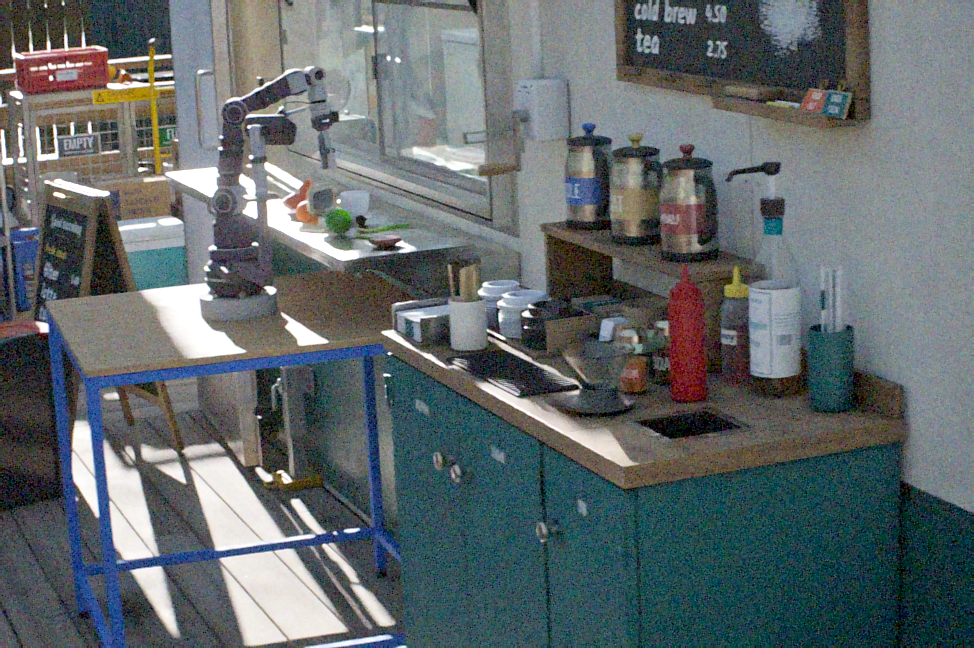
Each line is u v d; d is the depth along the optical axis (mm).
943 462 2796
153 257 7625
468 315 3400
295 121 5537
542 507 3001
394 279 4969
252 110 4272
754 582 2822
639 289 3620
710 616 2805
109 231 6060
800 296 3121
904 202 2811
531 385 3138
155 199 8080
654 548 2751
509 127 4102
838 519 2858
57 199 6225
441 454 3337
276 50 5721
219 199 4294
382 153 4947
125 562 4777
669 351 3021
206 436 6412
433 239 4216
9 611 4846
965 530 2759
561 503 2929
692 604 2790
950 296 2731
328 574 5042
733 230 3301
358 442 5426
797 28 2995
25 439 5692
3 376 5572
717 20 3229
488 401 3147
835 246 3004
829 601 2878
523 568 3105
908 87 2763
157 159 8532
